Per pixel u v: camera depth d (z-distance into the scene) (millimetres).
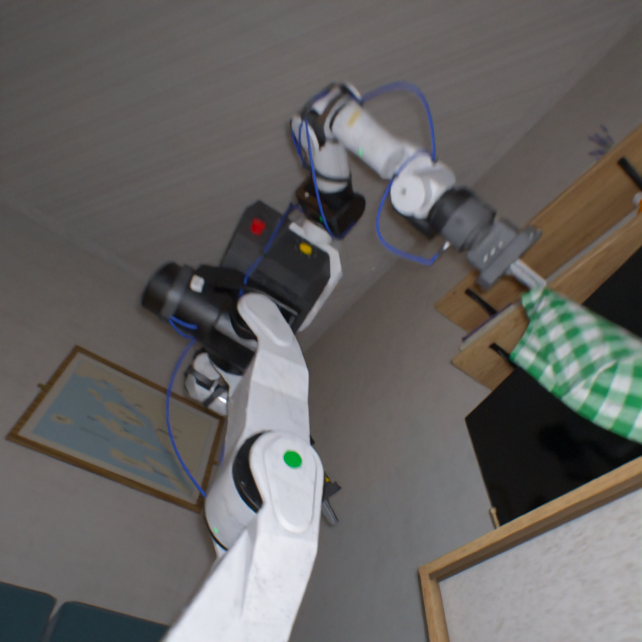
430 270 2152
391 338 2108
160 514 1797
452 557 761
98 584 1506
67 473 1671
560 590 625
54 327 2044
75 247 2459
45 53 1968
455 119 2121
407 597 1257
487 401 1195
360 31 1911
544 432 979
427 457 1492
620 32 1889
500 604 681
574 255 1426
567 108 1935
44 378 1855
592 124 1731
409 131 2154
